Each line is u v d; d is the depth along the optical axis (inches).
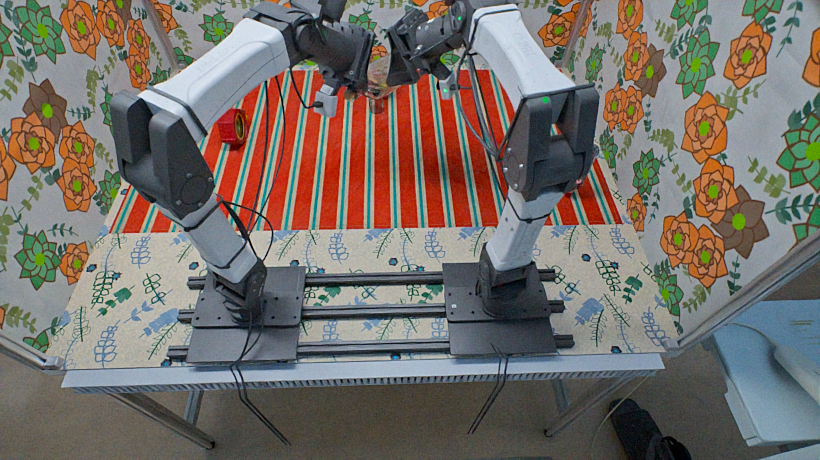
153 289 35.61
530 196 22.48
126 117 19.11
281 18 22.64
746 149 27.42
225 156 44.35
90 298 35.04
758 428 30.70
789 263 23.75
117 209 40.24
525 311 33.80
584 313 35.13
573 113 20.66
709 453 59.32
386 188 42.30
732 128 28.50
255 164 43.79
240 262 27.97
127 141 19.79
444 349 32.84
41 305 32.09
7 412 60.56
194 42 50.62
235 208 40.53
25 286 30.71
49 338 32.78
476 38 24.39
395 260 37.66
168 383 31.44
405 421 60.91
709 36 30.38
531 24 50.37
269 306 33.38
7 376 63.37
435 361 32.75
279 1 47.25
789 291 74.03
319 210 40.59
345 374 32.06
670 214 34.94
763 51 26.05
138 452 58.02
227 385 32.32
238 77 21.55
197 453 58.09
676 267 34.32
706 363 66.54
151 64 47.73
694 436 60.52
